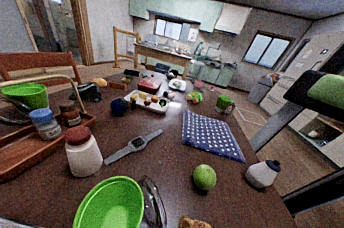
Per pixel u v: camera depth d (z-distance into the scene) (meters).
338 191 0.512
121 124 0.391
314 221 0.965
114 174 0.252
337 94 0.353
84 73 2.556
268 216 0.250
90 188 0.221
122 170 0.263
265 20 3.452
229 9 3.237
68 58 0.844
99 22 2.969
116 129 0.366
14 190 0.196
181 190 0.255
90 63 3.081
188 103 0.661
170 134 0.403
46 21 2.851
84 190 0.217
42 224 0.171
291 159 1.602
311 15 3.037
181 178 0.278
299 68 2.409
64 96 0.453
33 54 0.678
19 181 0.207
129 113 0.454
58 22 4.006
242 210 0.248
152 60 4.363
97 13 2.838
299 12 3.044
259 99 3.378
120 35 3.893
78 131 0.219
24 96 0.284
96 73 2.718
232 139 0.446
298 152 1.790
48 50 3.112
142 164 0.286
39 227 0.162
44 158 0.248
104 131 0.348
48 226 0.171
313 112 2.038
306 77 0.550
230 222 0.225
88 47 2.878
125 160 0.285
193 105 0.653
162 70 2.608
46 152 0.245
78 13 2.410
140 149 0.313
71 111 0.300
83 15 2.523
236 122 0.594
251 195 0.281
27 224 0.163
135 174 0.262
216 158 0.357
